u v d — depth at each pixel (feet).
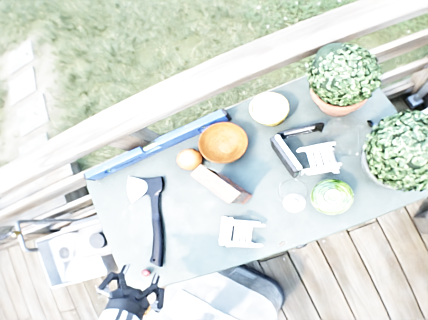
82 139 2.391
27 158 2.556
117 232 2.720
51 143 2.493
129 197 2.741
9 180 2.583
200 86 2.160
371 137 1.577
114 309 1.624
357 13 1.911
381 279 4.000
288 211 2.315
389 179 1.530
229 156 2.491
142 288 2.543
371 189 2.157
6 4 11.202
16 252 6.134
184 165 2.487
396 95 4.309
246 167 2.482
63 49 9.095
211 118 2.472
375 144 1.530
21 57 10.053
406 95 4.386
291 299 4.335
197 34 7.744
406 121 1.416
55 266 5.171
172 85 2.232
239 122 2.575
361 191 2.178
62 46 9.319
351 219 2.161
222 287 3.739
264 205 2.380
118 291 1.832
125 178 2.801
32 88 9.391
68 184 3.335
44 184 7.599
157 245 2.500
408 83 4.093
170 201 2.622
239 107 2.601
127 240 2.674
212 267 2.402
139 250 2.621
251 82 6.872
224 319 3.610
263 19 7.032
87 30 8.708
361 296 4.033
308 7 6.821
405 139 1.385
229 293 3.697
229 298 3.683
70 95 8.442
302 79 2.481
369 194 2.155
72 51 8.954
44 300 5.674
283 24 7.041
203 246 2.459
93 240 3.630
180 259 2.494
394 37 6.112
